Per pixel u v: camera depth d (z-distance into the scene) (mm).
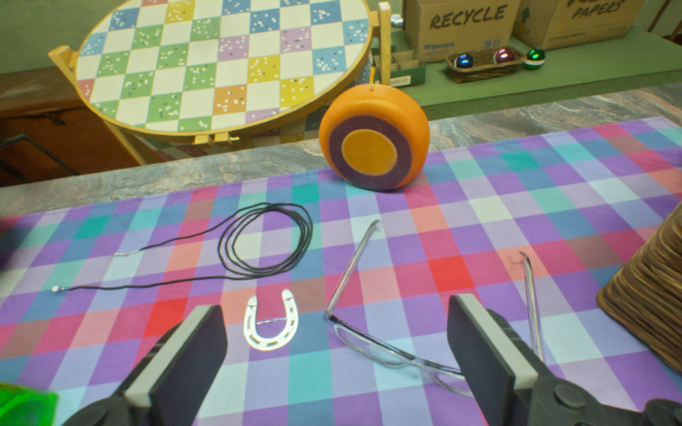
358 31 552
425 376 217
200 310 94
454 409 202
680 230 162
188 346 79
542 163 351
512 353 72
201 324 87
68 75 604
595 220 290
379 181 331
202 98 530
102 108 543
